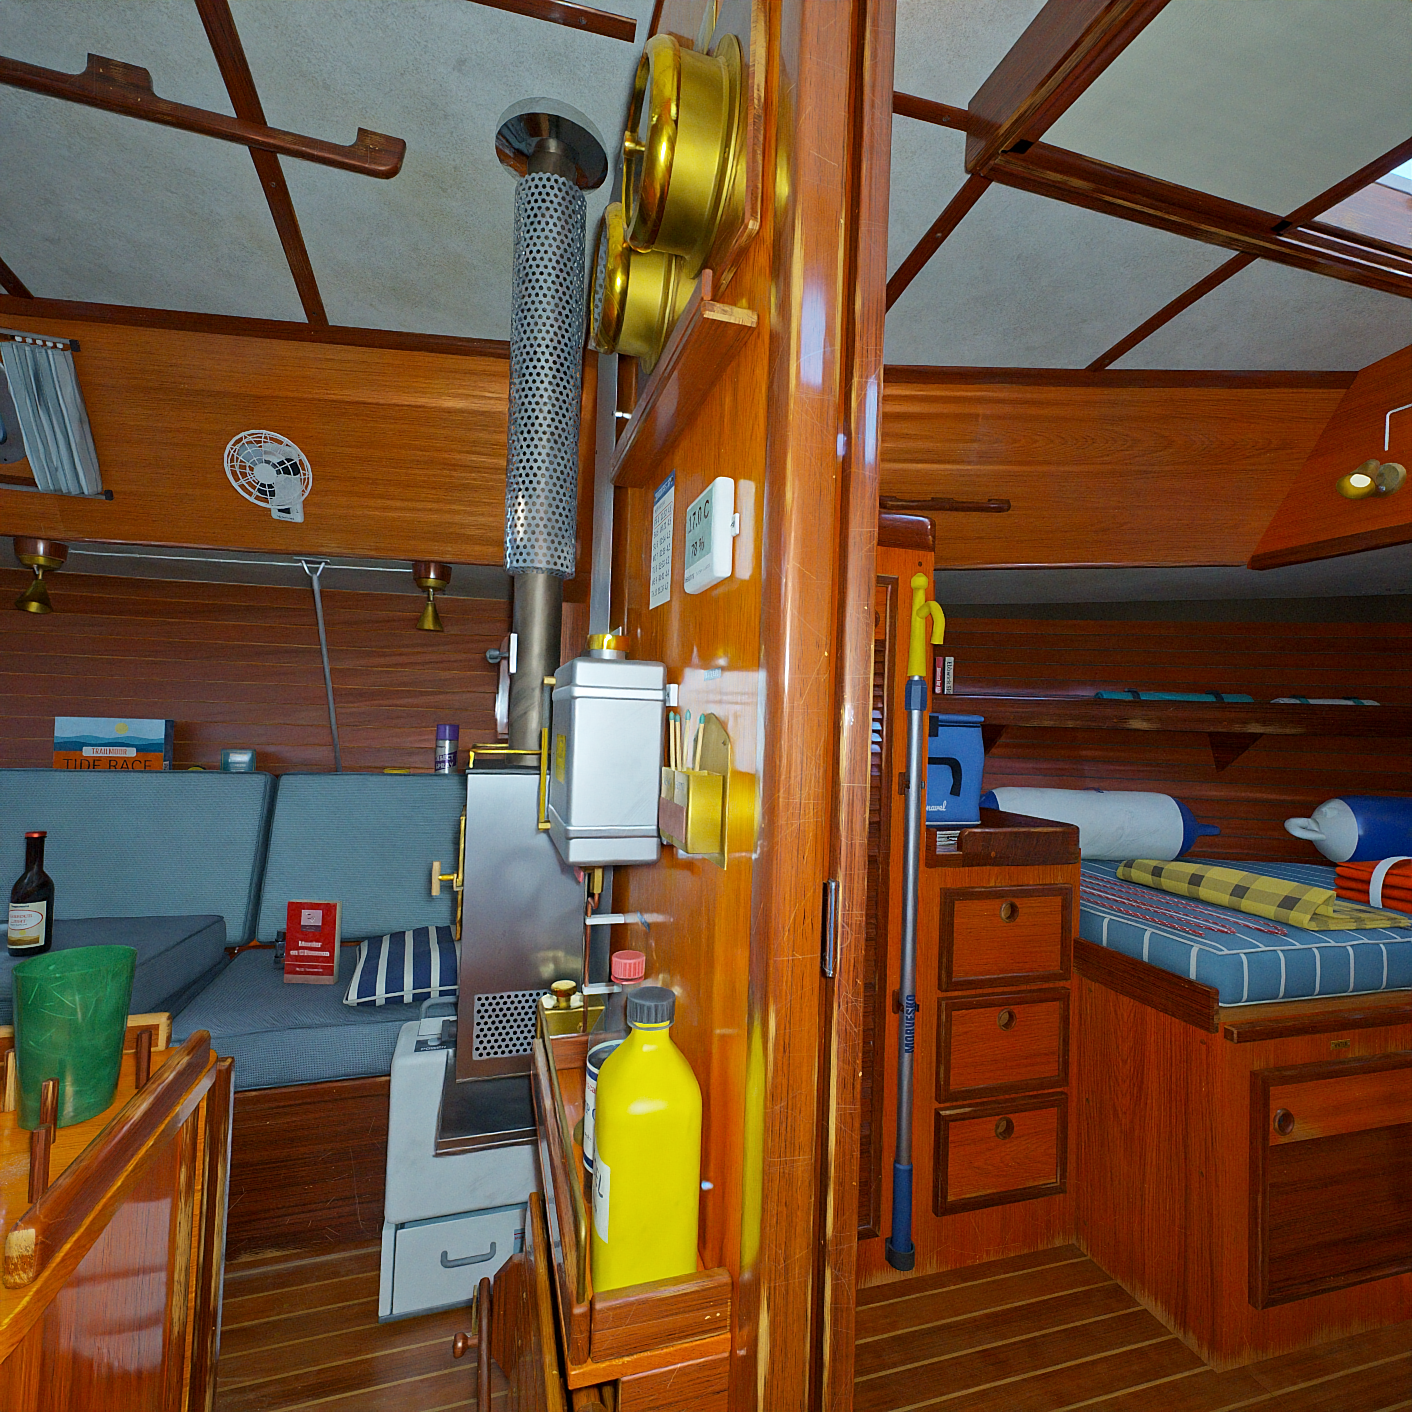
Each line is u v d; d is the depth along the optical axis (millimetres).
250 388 1639
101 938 1498
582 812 726
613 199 1187
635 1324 503
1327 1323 1291
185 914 1806
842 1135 475
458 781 2059
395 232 1342
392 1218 1247
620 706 737
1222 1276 1221
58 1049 641
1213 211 1142
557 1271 570
